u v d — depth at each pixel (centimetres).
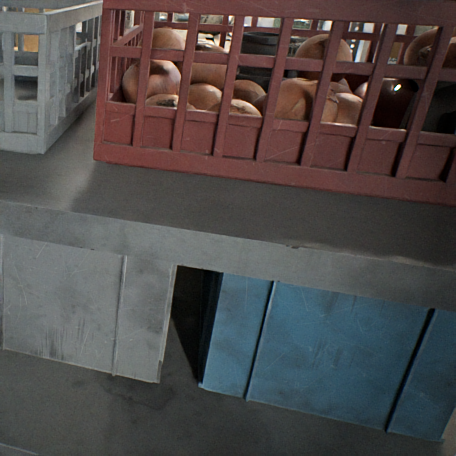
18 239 69.3
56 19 57.8
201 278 96.2
